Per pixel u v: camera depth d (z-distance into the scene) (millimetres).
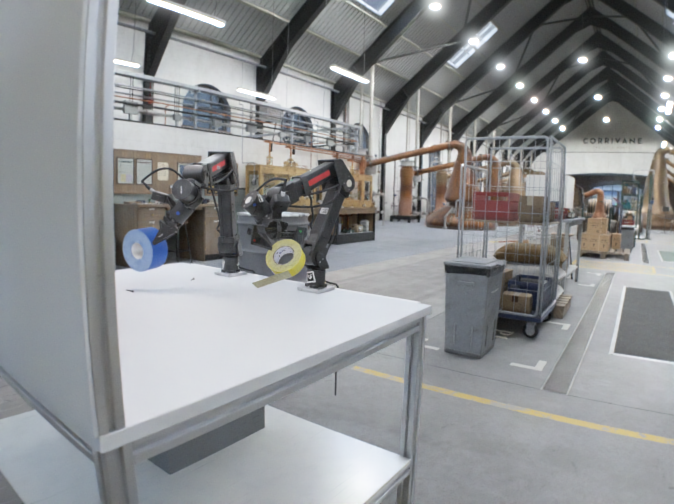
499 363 2835
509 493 1509
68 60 496
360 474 1264
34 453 1236
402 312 1236
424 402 2270
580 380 2533
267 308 1242
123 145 6303
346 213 10037
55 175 532
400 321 1176
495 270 2916
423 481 1596
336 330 1054
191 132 7258
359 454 1371
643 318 3931
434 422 2057
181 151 7139
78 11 478
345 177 1489
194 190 1317
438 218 16436
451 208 16088
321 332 1035
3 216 678
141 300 1280
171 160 6976
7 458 1186
